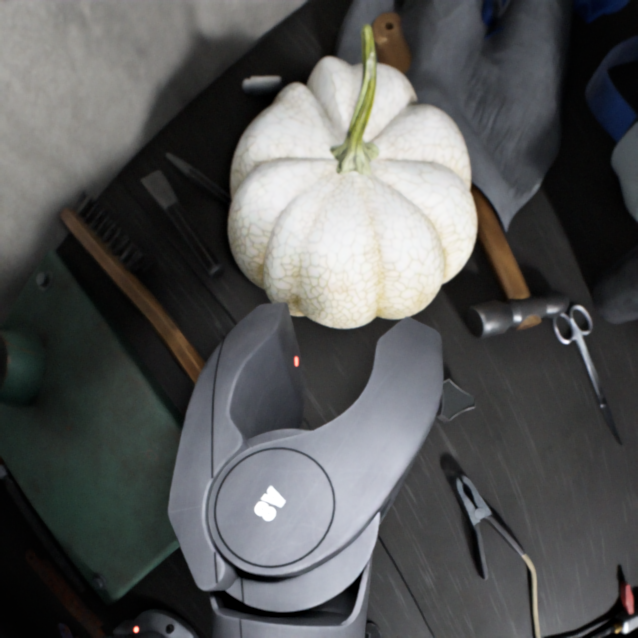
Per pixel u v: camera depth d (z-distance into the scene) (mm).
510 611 313
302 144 74
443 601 316
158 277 185
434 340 88
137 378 206
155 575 334
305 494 85
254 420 112
